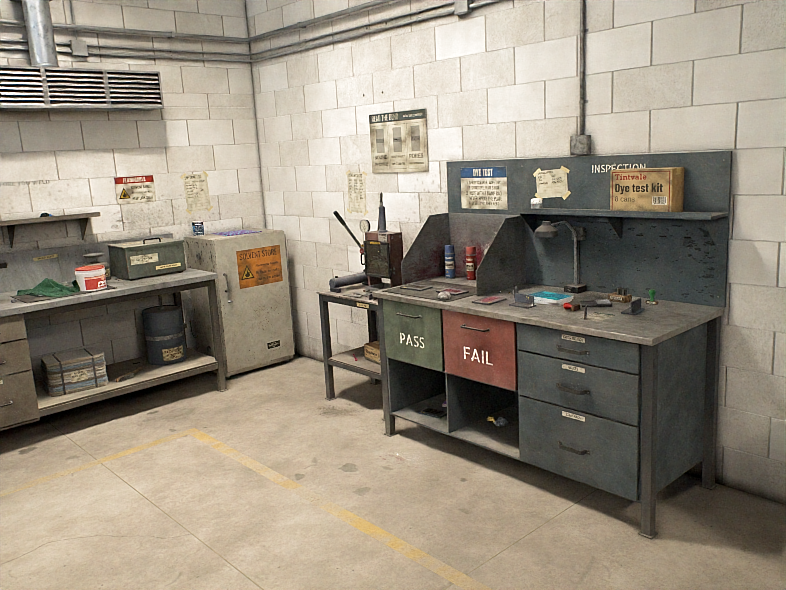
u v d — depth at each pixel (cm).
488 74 407.6
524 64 388.3
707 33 314.5
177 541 321.8
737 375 330.9
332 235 545.5
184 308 571.1
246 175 595.8
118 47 511.8
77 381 467.4
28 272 486.1
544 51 377.5
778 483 325.7
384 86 473.5
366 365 467.2
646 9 333.0
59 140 493.6
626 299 347.6
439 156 447.2
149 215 542.8
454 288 399.9
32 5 453.6
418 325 388.2
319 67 521.6
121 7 512.6
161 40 534.5
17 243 482.9
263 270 559.1
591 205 369.5
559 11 366.8
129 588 288.5
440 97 438.1
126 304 538.3
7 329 422.2
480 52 409.3
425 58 441.8
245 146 592.2
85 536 331.0
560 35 368.7
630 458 302.5
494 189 415.4
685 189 331.2
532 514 327.7
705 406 337.1
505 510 332.6
